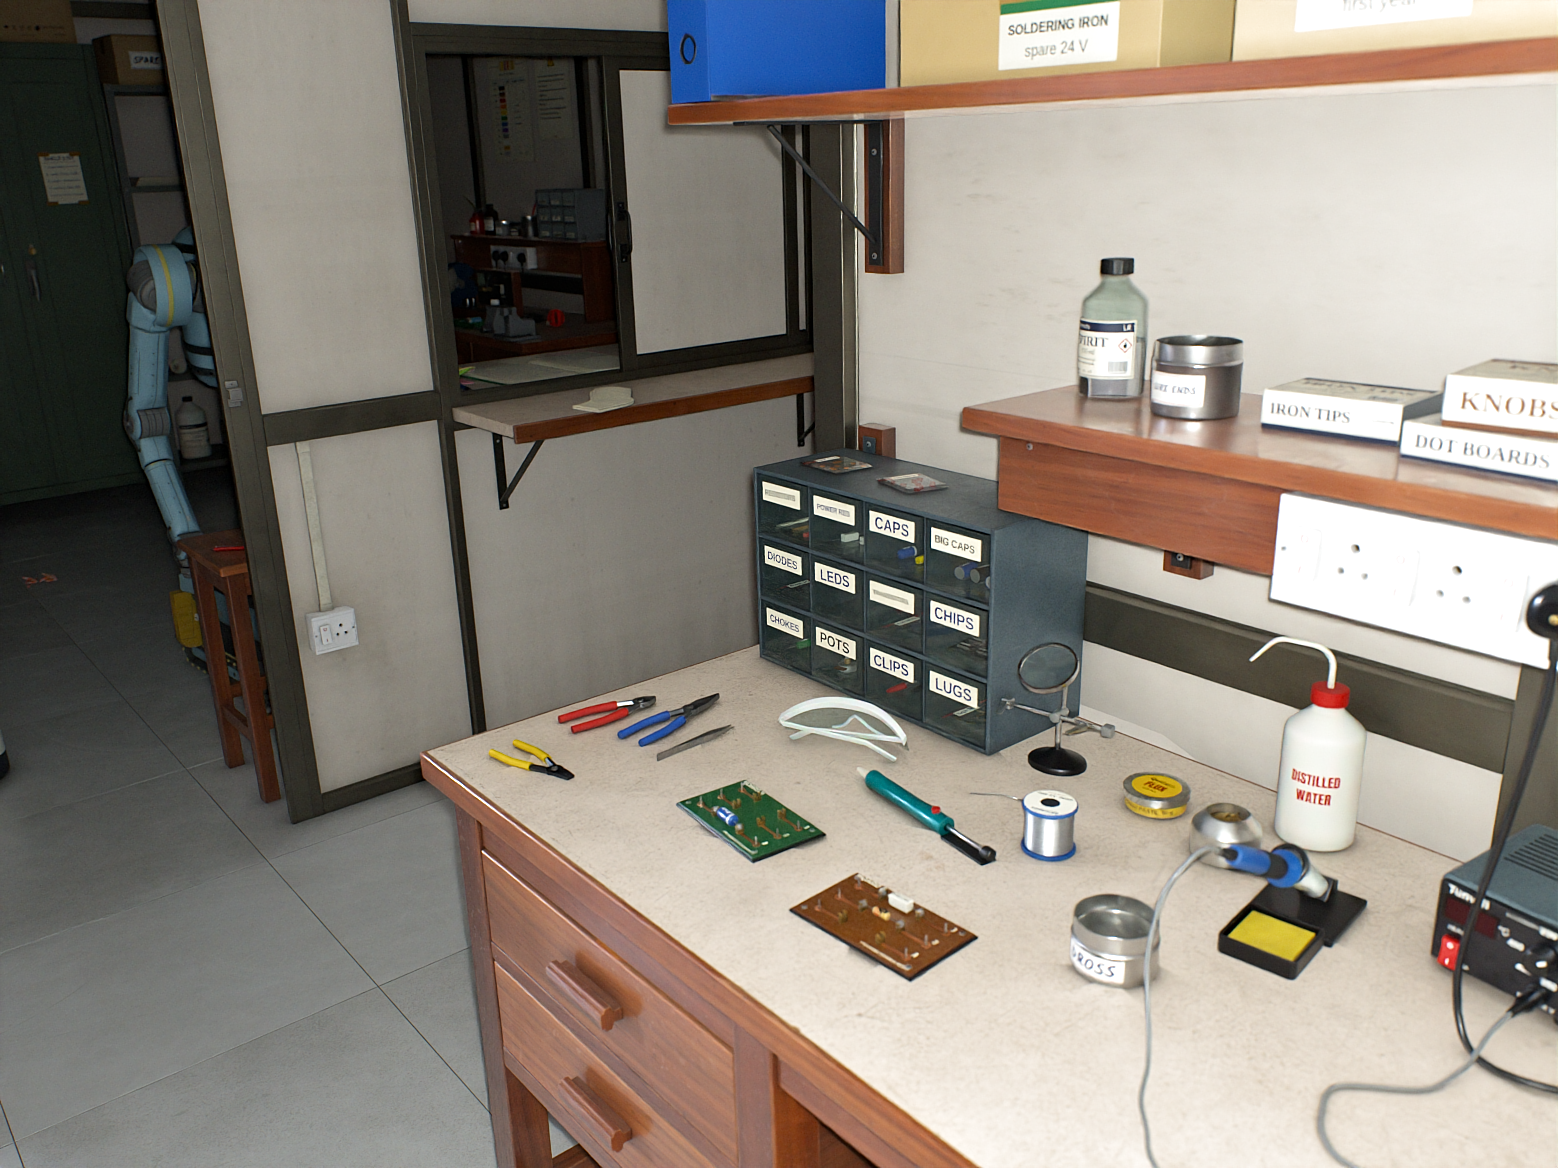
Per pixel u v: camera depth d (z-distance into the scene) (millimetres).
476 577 3159
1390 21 914
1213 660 1407
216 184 2559
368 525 2951
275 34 2588
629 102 3114
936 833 1313
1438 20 888
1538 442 930
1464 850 1261
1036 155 1470
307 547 2872
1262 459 1033
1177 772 1425
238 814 3031
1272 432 1121
